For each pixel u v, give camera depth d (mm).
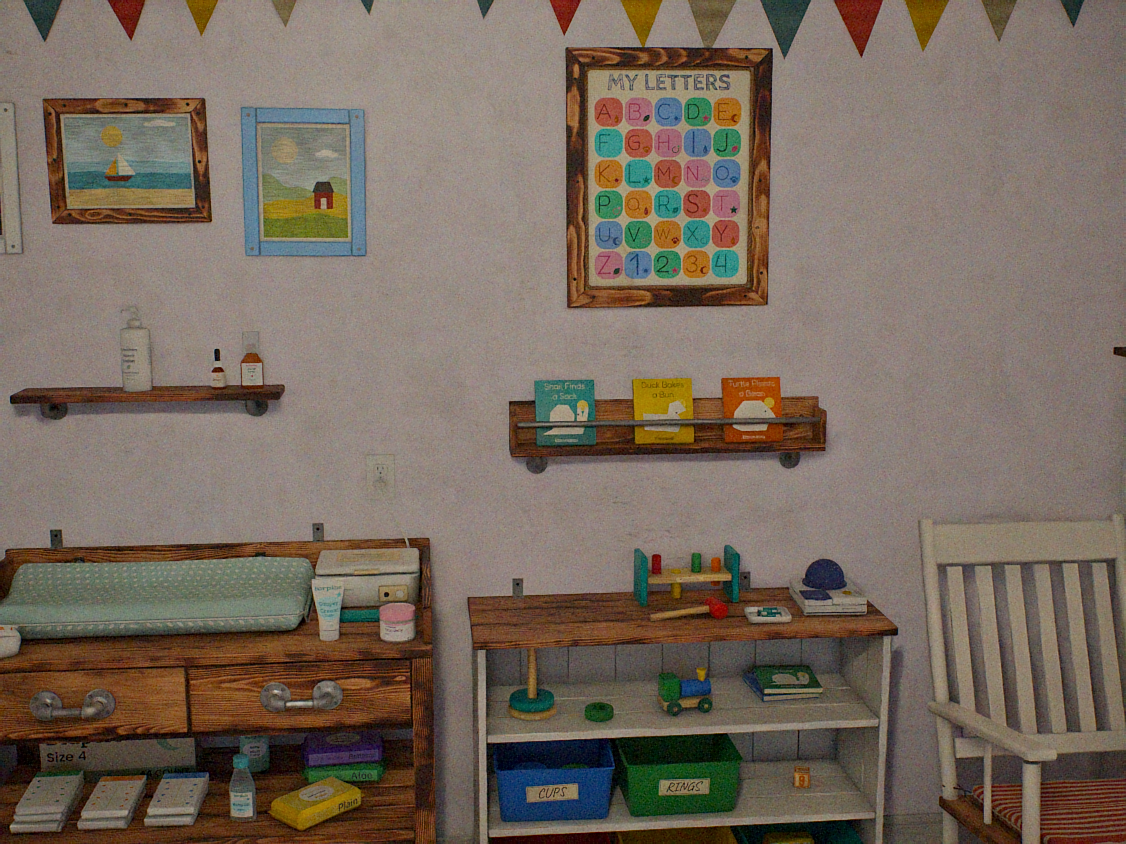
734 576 3397
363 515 3397
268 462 3348
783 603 3403
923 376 3490
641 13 3249
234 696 2866
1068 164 3434
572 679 3516
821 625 3230
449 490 3409
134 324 3173
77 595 3129
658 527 3484
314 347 3311
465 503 3419
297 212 3243
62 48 3131
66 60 3137
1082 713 3313
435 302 3324
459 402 3373
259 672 2863
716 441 3431
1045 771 3724
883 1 3313
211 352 3287
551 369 3383
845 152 3368
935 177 3403
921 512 3554
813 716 3292
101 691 2829
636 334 3391
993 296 3473
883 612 3591
